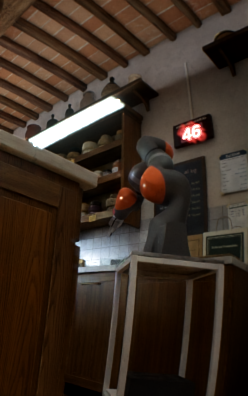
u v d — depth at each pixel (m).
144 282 1.851
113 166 2.800
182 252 1.282
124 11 2.462
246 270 1.528
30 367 0.745
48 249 0.803
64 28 2.804
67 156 3.340
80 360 2.133
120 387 1.181
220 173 2.085
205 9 2.193
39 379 0.755
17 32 2.947
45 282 0.791
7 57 3.332
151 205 2.588
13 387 0.717
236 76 2.030
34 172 0.800
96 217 2.761
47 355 0.772
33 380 0.751
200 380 1.425
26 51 3.145
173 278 1.545
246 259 1.588
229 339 1.362
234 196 1.981
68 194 0.847
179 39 2.524
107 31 2.739
